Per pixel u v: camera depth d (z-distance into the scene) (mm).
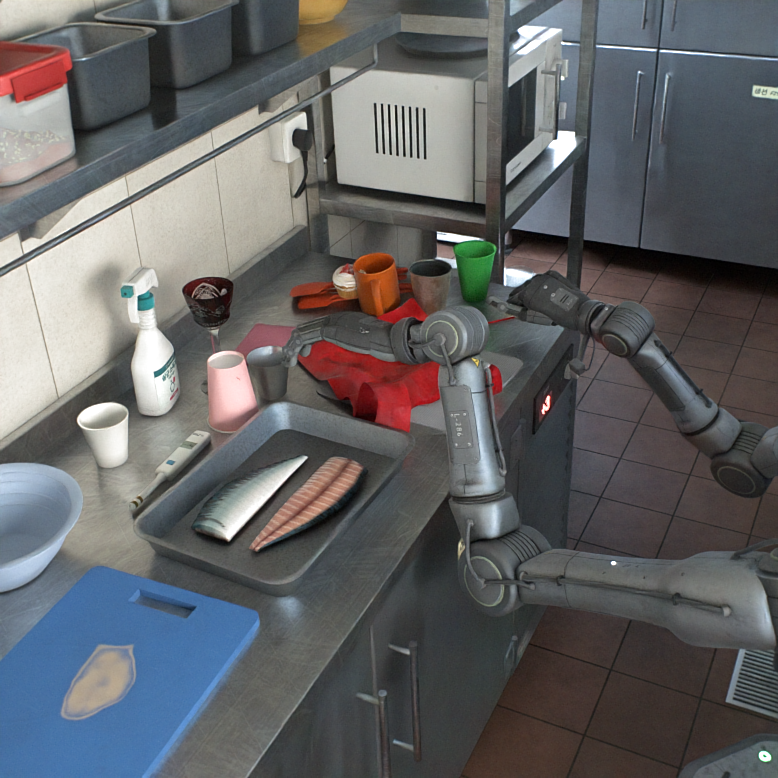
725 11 3337
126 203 1351
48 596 1372
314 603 1342
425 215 2155
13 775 1117
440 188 2180
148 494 1540
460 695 1832
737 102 3457
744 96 3438
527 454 1929
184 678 1225
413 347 1385
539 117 2341
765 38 3323
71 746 1147
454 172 2146
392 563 1401
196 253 1948
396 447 1599
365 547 1432
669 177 3685
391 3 2037
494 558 1355
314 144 2189
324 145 2299
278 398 1770
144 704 1194
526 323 1964
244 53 1643
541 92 2318
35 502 1479
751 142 3500
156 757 1130
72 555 1441
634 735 2180
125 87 1363
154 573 1403
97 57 1299
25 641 1287
